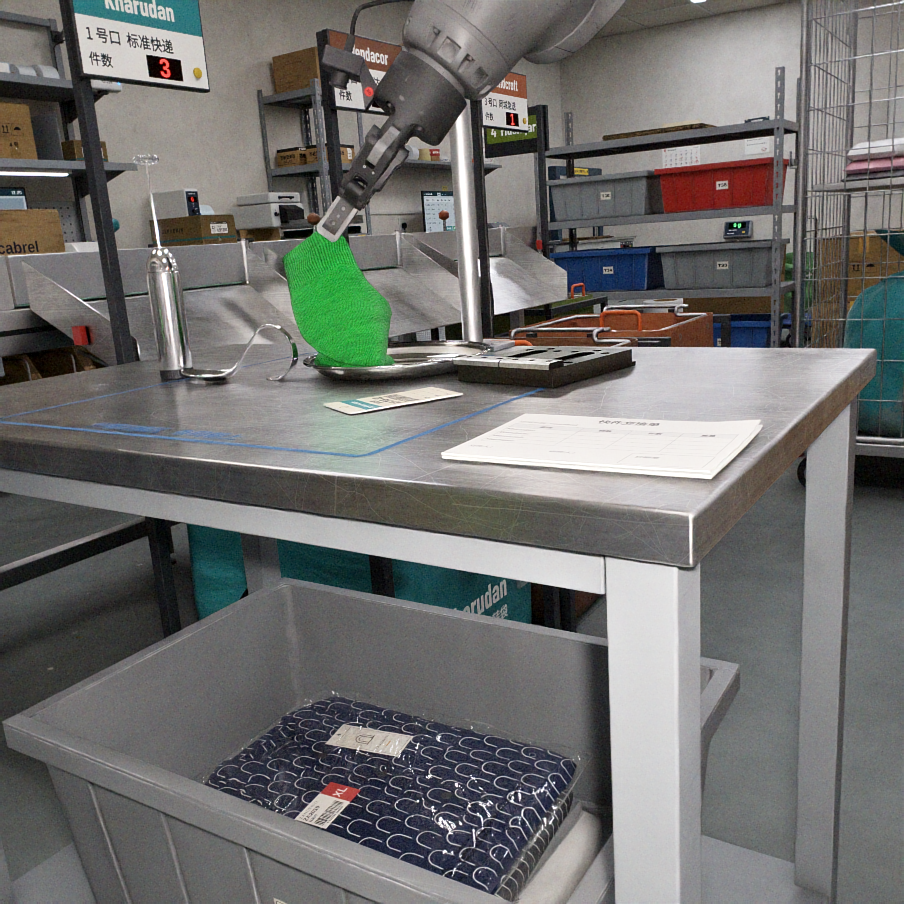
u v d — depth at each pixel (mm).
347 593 1106
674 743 413
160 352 876
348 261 820
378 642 1085
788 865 912
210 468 527
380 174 767
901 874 1181
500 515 421
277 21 5319
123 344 1524
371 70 1994
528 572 441
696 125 4445
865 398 2690
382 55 2023
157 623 2166
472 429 559
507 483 432
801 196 2584
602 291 4977
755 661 1775
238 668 1085
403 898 606
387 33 6200
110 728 933
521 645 975
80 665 1968
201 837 752
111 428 646
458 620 1015
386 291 2398
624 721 425
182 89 1573
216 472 525
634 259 4814
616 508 387
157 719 983
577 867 844
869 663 1736
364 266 2480
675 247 4654
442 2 746
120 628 2152
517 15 751
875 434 2739
